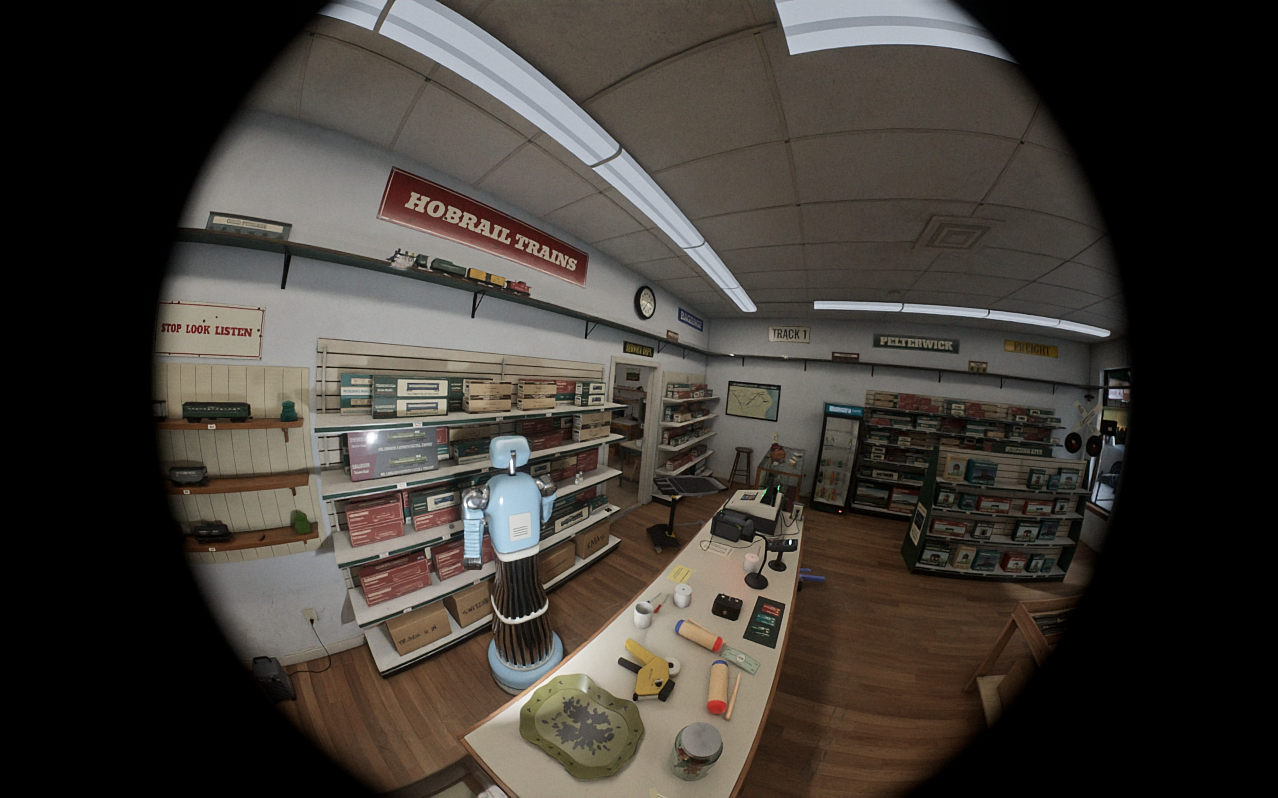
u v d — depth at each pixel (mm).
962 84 398
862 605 1835
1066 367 1912
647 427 4019
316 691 512
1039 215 691
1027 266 1171
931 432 3155
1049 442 1979
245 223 540
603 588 2205
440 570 1398
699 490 2965
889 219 1451
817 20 425
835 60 585
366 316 1202
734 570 1355
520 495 1198
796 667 1347
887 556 2503
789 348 4733
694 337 4990
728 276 2990
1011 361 2599
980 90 364
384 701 726
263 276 701
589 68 796
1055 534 1149
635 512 3751
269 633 518
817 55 592
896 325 3727
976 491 1948
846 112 805
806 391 4561
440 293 1556
